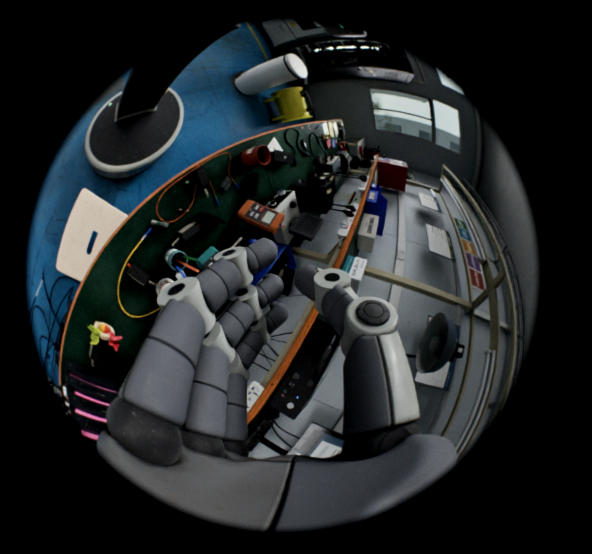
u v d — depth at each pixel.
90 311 0.191
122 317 0.289
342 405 0.509
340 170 1.084
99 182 0.351
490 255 0.532
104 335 0.198
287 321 0.831
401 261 0.822
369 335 0.060
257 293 0.113
